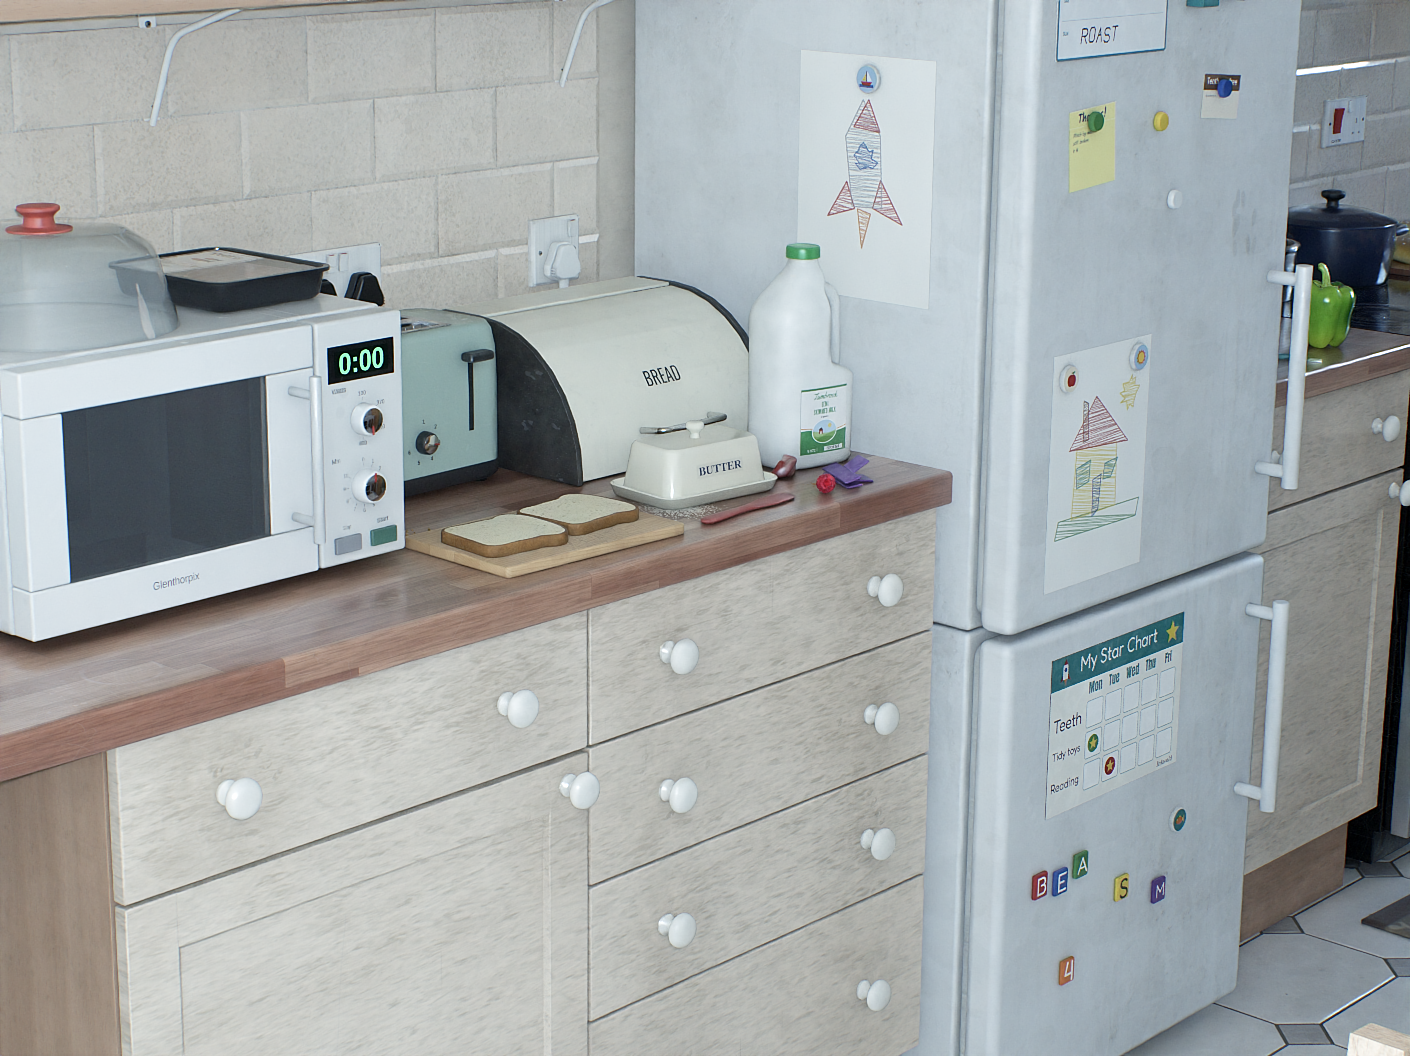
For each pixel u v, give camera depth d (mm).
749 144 3416
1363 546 4111
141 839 2450
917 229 3260
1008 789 3340
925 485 3206
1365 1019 3890
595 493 3123
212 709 2458
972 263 3214
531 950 2877
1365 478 4087
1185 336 3450
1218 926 3801
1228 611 3660
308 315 2723
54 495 2490
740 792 3083
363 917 2683
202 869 2510
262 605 2676
